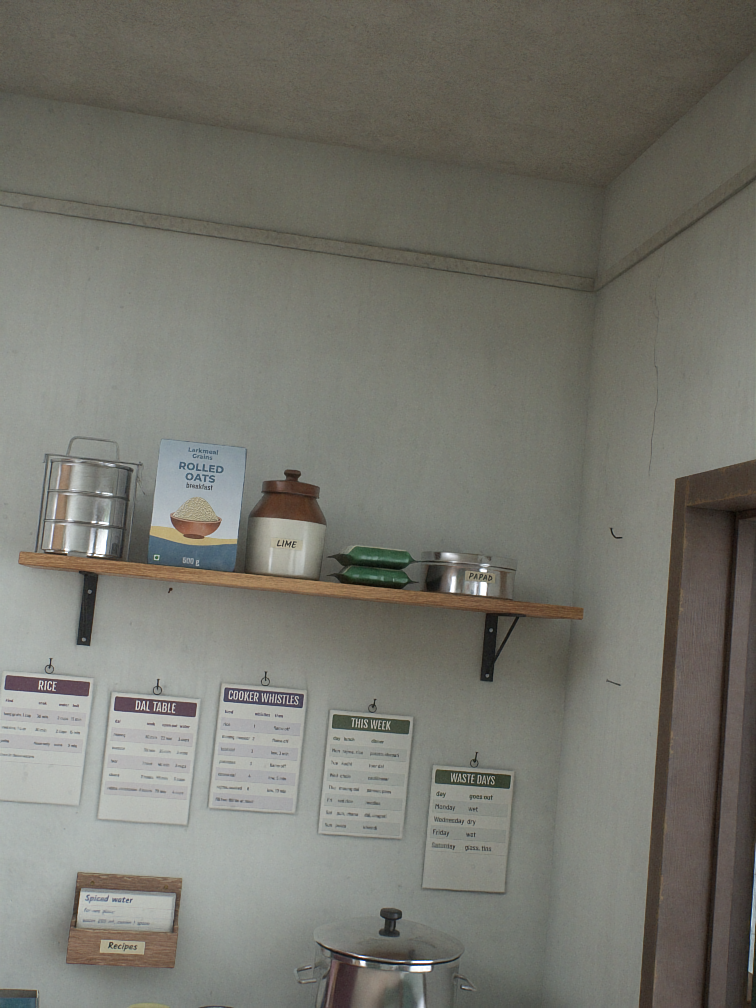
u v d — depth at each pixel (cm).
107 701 205.5
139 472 209.6
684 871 170.9
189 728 206.9
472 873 213.5
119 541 193.1
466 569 199.6
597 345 223.3
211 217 215.5
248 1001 205.5
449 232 223.1
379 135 214.3
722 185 175.2
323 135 216.6
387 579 196.6
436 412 219.8
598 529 212.2
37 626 204.5
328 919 208.9
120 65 196.2
